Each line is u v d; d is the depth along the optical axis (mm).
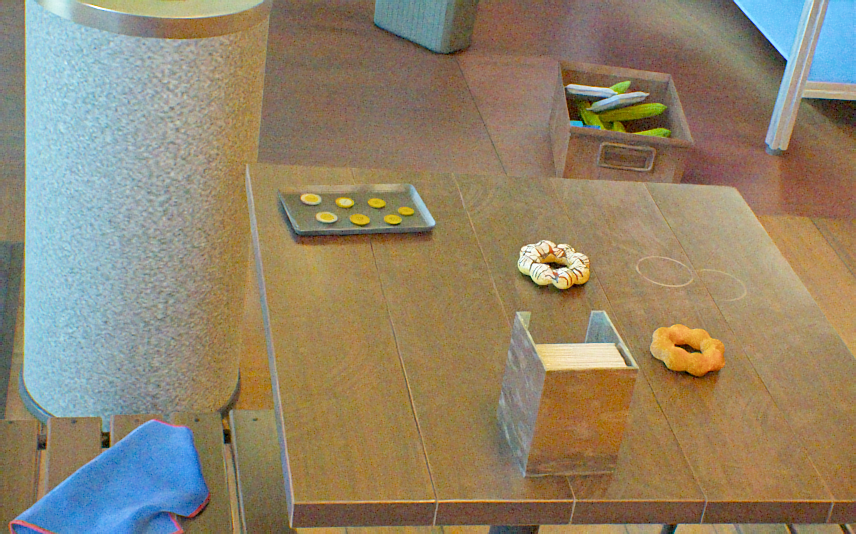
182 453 1947
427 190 2052
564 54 4587
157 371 2624
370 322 1749
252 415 2054
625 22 4904
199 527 1849
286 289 1781
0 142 3555
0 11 4188
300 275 1813
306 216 1932
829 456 1665
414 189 2024
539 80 4385
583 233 2017
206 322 2632
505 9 4835
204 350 2661
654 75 4077
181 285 2555
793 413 1726
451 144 3930
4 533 1793
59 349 2615
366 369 1666
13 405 2732
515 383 1567
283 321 1722
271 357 1675
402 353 1704
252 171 2020
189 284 2564
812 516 1603
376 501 1478
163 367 2624
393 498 1485
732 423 1689
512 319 1803
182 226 2497
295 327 1715
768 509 1586
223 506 1888
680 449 1632
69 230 2493
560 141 3862
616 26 4860
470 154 3897
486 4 4847
